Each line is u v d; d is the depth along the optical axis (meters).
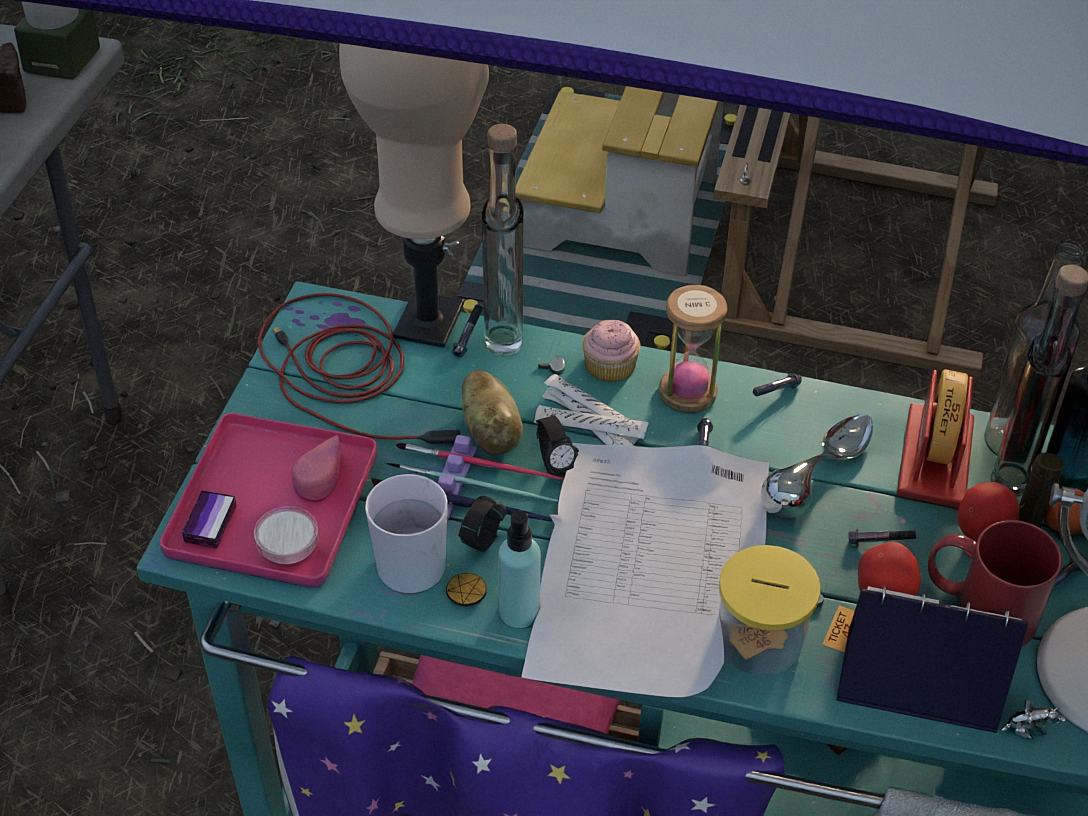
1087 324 2.928
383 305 1.825
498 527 1.601
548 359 1.768
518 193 2.938
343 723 1.546
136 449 2.668
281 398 1.719
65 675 2.342
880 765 1.799
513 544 1.437
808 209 3.148
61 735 2.267
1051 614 1.528
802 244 3.072
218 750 2.259
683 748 1.493
